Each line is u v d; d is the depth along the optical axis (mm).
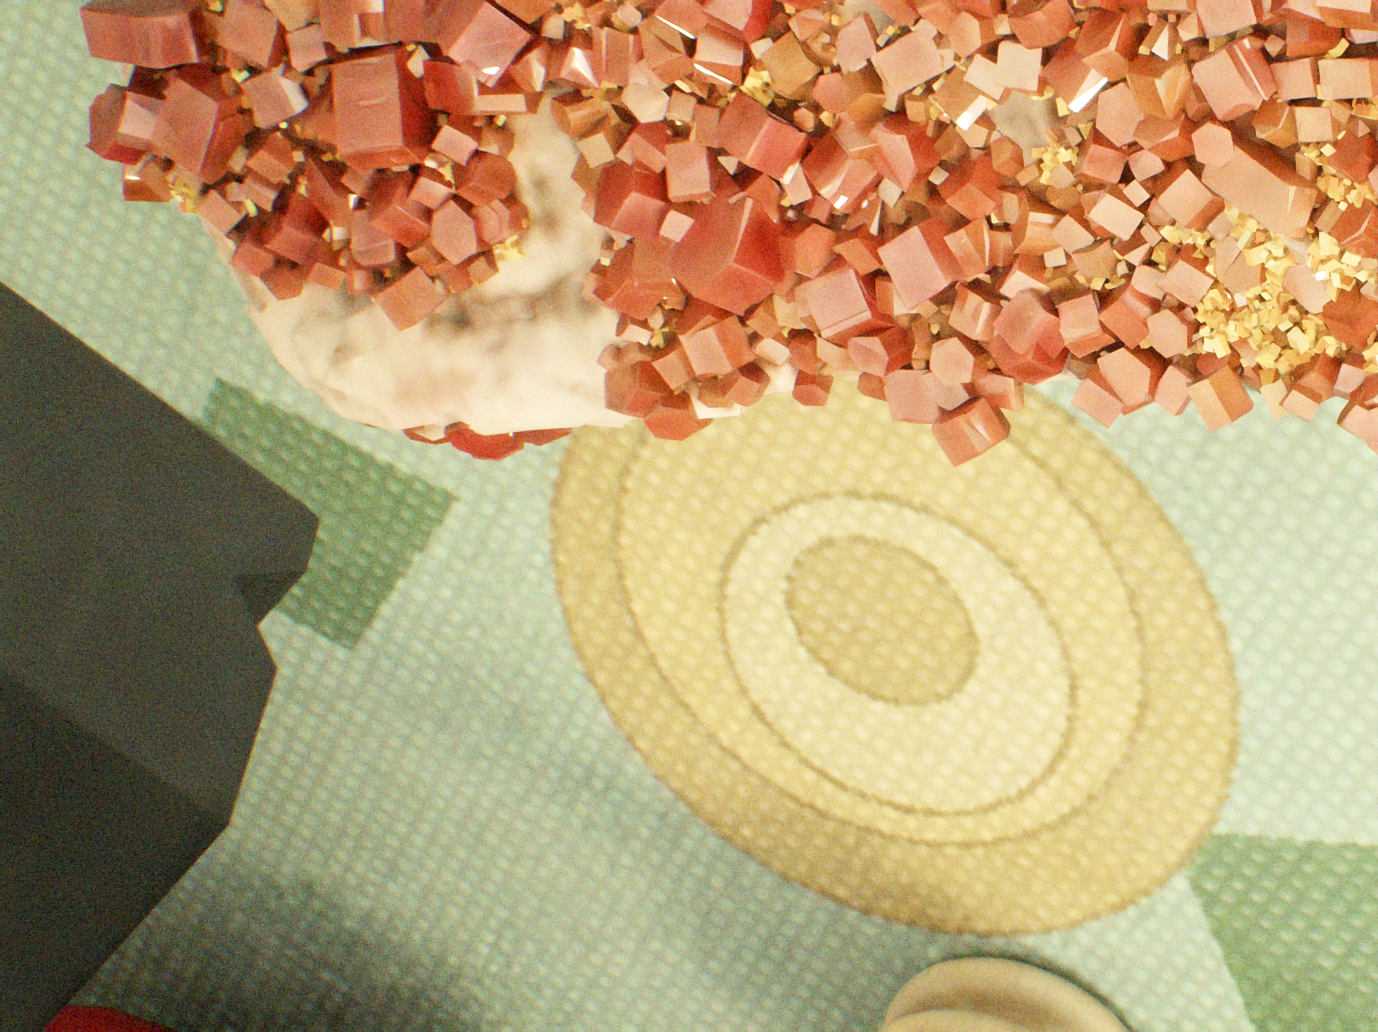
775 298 202
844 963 262
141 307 252
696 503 244
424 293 214
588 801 262
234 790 76
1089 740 243
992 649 242
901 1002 258
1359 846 240
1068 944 253
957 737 247
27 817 74
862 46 194
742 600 247
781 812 256
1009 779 247
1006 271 194
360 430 251
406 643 260
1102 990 255
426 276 214
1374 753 235
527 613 255
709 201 201
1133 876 248
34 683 73
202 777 75
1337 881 242
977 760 247
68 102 245
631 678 255
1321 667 233
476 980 276
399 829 271
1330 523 227
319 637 263
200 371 253
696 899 264
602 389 211
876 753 250
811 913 260
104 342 255
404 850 272
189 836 75
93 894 75
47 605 76
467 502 251
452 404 215
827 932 261
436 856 271
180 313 251
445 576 256
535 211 211
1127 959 252
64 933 76
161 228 248
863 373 202
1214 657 236
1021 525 236
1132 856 247
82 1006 281
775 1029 268
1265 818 241
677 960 268
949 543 238
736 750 255
